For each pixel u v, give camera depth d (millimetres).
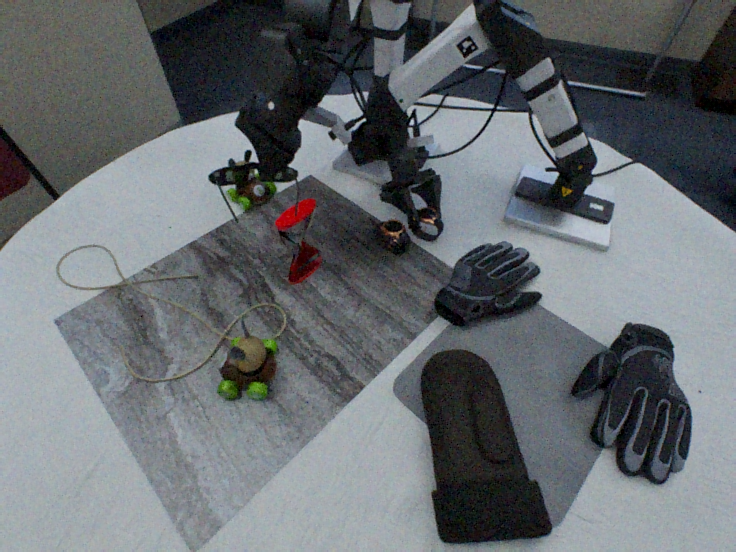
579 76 2943
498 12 568
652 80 2884
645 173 919
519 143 1039
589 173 753
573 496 507
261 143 610
